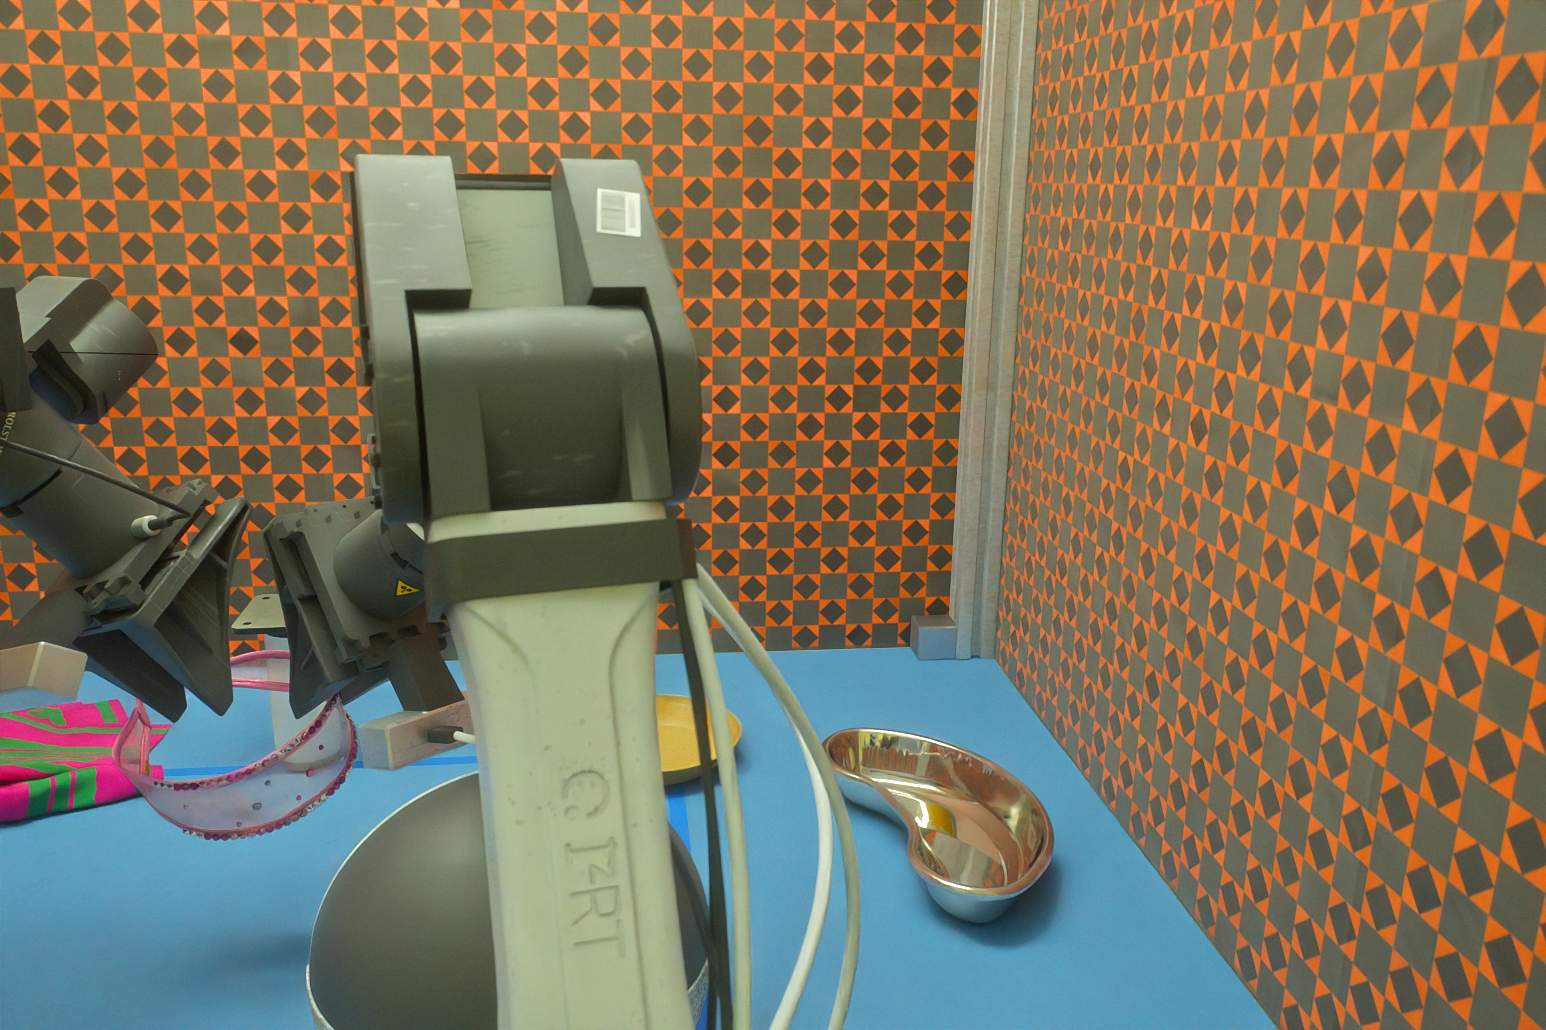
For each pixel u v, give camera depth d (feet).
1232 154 2.446
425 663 2.306
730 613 1.200
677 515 3.967
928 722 3.609
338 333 3.691
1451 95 1.798
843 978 1.393
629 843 1.087
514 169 3.627
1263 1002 2.379
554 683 1.088
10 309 1.956
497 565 1.085
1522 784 1.678
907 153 3.750
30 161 3.467
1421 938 1.898
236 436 3.735
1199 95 2.581
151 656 2.207
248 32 3.446
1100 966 2.499
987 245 3.724
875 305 3.862
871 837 2.974
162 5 3.403
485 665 1.084
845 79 3.671
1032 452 3.680
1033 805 2.884
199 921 2.598
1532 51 1.637
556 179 1.351
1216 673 2.548
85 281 2.188
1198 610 2.624
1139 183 2.887
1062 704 3.459
